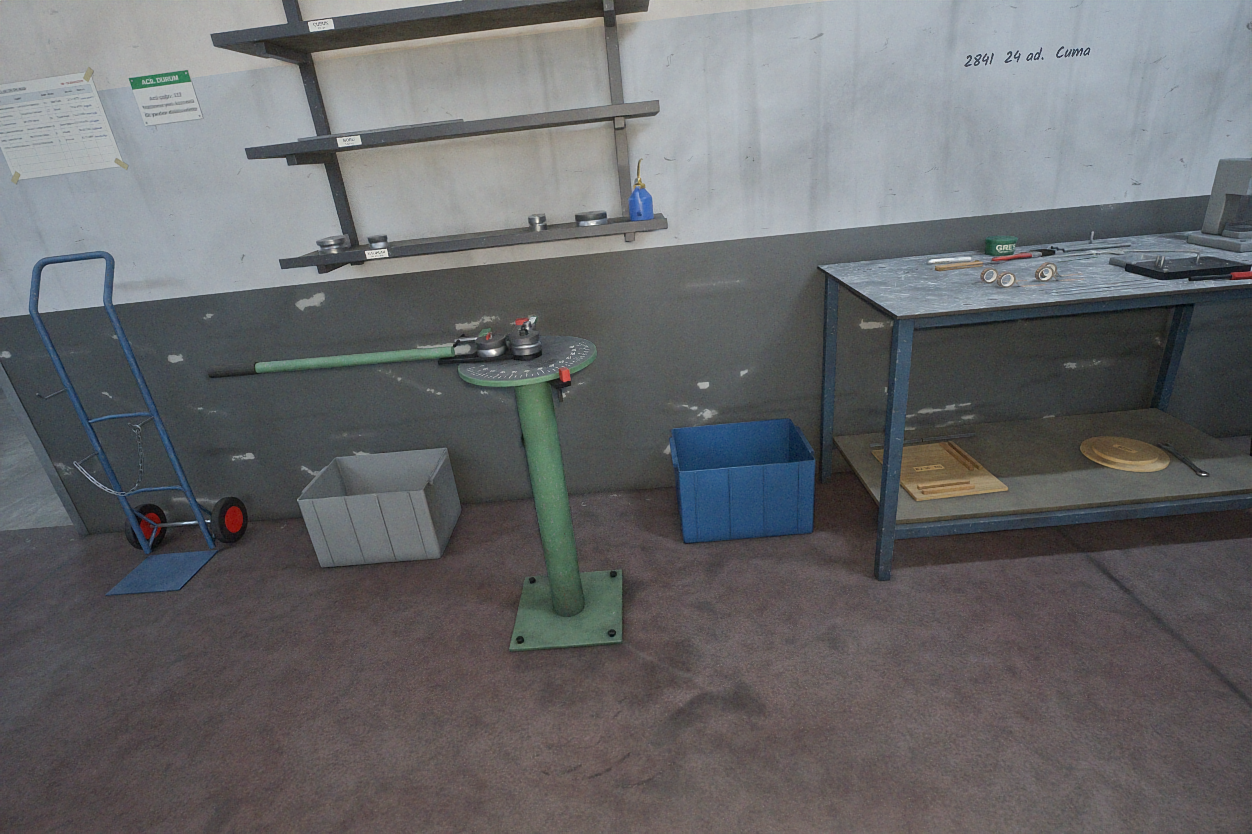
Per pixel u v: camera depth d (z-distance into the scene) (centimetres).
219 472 262.1
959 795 132.1
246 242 223.8
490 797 142.8
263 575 233.3
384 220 220.7
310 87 200.9
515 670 177.9
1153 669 155.5
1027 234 221.8
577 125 208.2
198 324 236.1
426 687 175.3
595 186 216.0
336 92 204.2
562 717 161.4
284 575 232.0
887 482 182.3
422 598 211.8
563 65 201.0
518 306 233.1
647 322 235.4
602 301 232.3
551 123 179.8
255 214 219.9
